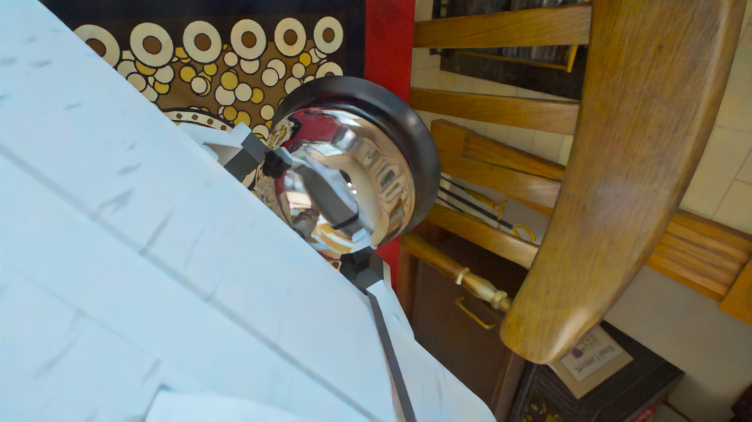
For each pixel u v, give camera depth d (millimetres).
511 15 325
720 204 653
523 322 441
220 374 66
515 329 450
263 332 76
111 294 59
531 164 929
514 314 448
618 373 1025
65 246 58
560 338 411
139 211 69
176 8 169
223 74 191
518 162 957
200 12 174
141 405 51
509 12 326
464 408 126
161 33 171
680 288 753
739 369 703
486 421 133
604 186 336
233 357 70
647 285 806
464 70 1036
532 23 318
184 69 182
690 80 260
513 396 1195
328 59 214
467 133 1089
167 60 177
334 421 81
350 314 104
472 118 404
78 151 66
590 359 1031
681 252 698
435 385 119
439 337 1377
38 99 65
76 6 153
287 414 54
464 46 370
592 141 329
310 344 84
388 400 96
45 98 66
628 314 859
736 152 617
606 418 922
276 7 188
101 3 156
